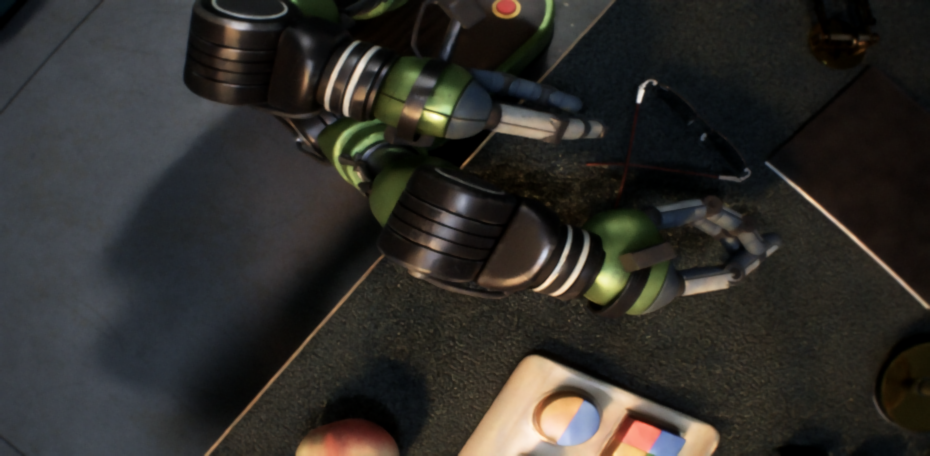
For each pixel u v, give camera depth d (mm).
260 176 1511
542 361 628
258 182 1510
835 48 668
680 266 653
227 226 1499
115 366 1467
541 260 490
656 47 684
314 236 1487
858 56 667
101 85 1562
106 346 1475
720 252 653
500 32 1262
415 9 1275
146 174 1525
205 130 1532
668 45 684
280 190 1505
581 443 620
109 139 1541
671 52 683
